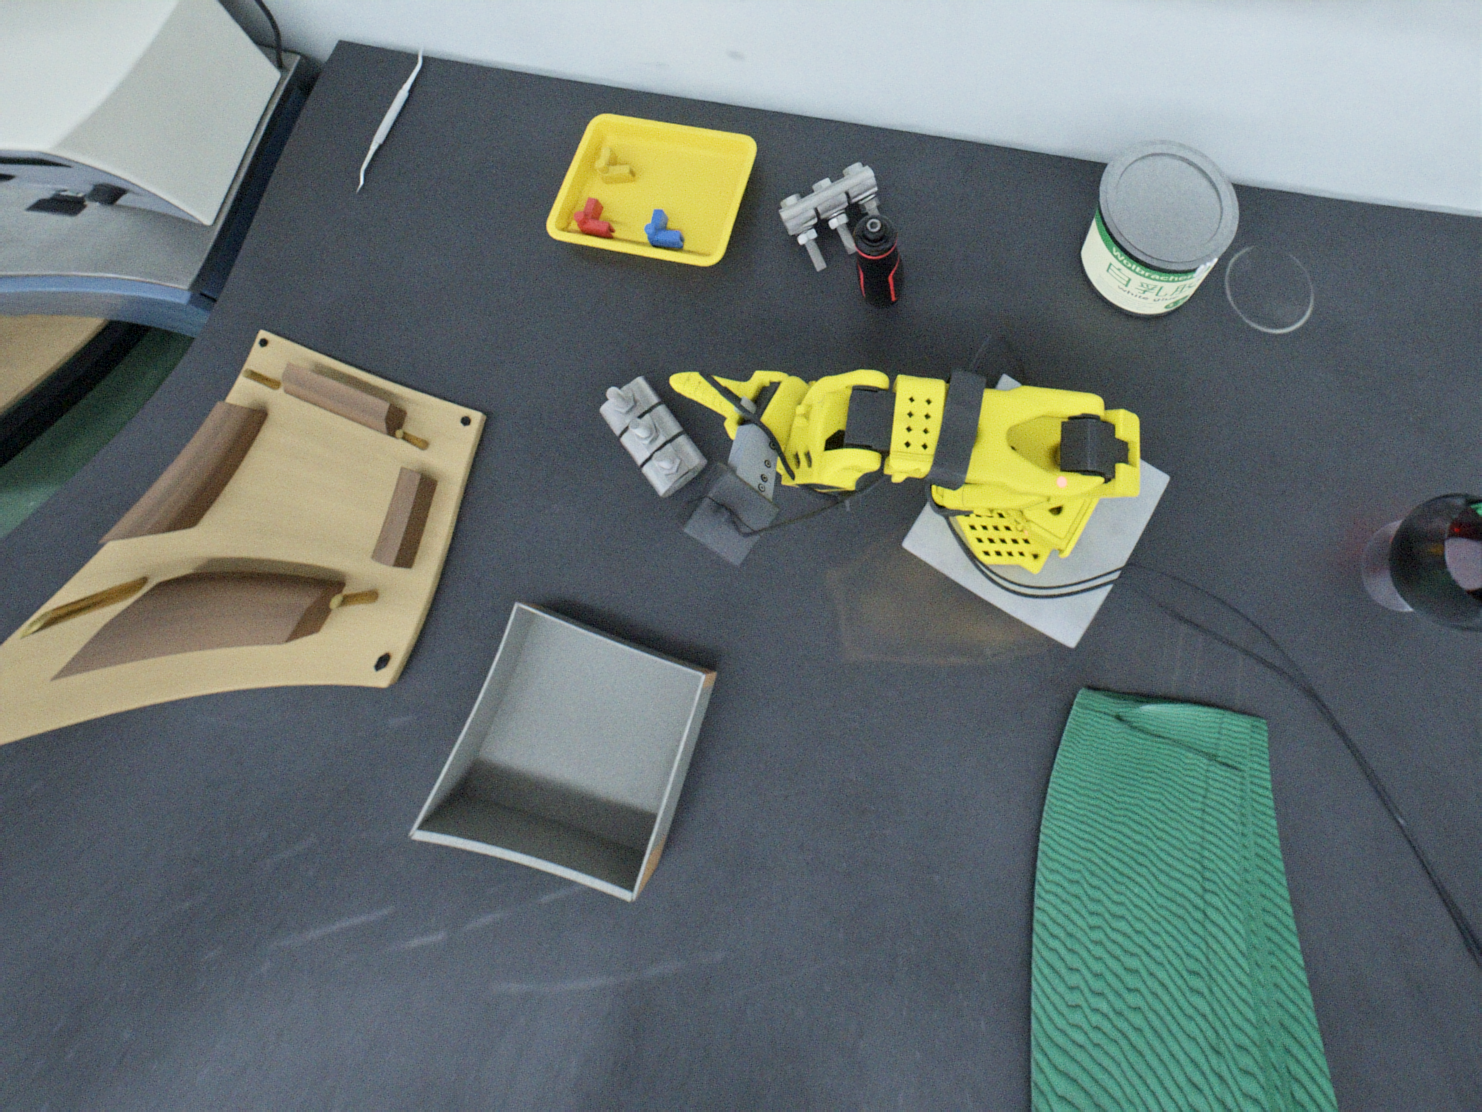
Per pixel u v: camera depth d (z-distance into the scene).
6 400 1.333
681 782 0.584
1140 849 0.563
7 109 0.721
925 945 0.553
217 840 0.604
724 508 0.490
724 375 0.780
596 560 0.688
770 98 0.930
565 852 0.555
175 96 0.800
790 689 0.633
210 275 0.901
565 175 0.888
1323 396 0.765
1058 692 0.631
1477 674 0.627
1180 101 0.796
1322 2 0.653
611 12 0.841
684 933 0.559
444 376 0.772
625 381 0.776
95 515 0.701
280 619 0.615
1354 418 0.753
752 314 0.810
